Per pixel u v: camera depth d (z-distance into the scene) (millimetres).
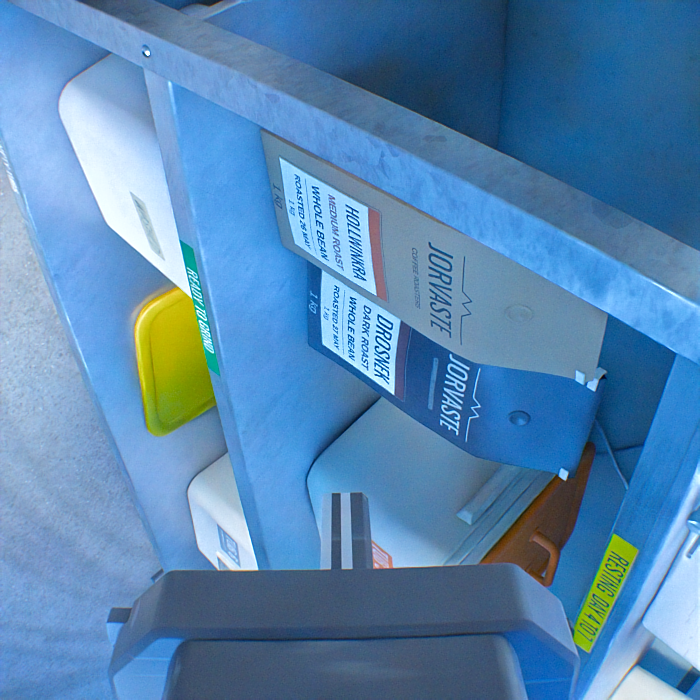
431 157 466
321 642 197
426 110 882
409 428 1085
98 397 1290
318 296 864
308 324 907
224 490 1565
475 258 612
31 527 1492
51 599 1638
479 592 209
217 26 619
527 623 199
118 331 1254
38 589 1591
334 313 855
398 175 486
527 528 1009
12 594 1538
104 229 1137
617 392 1151
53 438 1430
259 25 650
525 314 641
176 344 1358
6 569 1492
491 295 633
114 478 1611
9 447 1358
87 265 1145
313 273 853
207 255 740
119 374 1301
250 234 770
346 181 661
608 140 928
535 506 978
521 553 1055
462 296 647
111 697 2010
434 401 808
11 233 1163
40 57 929
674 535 527
